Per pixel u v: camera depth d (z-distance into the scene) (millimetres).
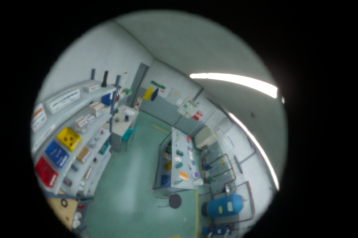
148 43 737
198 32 172
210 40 194
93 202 859
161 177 1833
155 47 858
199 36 211
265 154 729
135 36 514
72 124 512
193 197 1963
